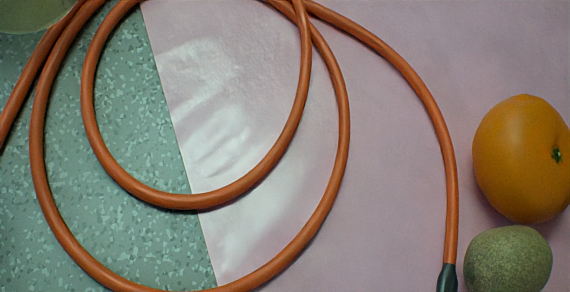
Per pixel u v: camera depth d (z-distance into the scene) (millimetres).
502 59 381
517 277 278
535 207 304
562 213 347
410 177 339
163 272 297
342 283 310
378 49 360
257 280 295
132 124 322
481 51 380
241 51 350
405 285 315
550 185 300
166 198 302
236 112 335
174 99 331
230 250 306
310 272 309
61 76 325
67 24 333
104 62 333
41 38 332
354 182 332
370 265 316
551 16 402
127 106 326
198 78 338
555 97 377
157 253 300
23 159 305
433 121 349
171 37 344
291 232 315
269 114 338
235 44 350
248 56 349
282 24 361
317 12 361
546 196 301
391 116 351
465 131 355
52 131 313
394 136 346
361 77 357
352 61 360
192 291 290
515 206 310
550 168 301
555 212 309
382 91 356
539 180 300
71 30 328
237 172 322
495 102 367
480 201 340
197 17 352
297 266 309
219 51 347
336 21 361
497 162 309
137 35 343
